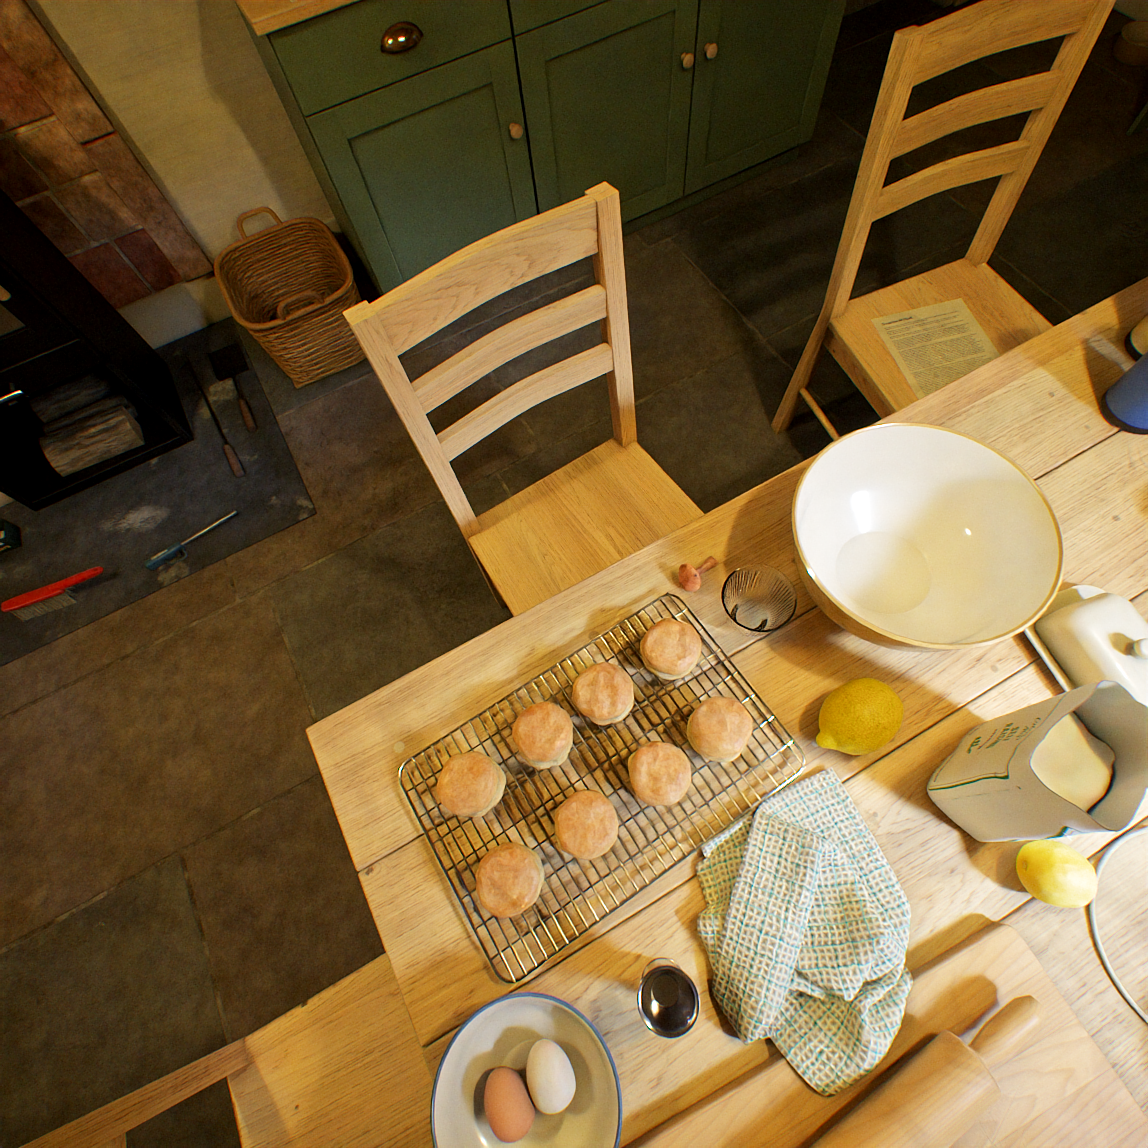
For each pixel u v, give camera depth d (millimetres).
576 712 721
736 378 1889
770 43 1828
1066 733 569
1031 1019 539
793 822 665
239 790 1490
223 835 1449
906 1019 578
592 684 685
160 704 1591
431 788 712
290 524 1779
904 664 733
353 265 2210
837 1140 516
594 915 633
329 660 1608
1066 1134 537
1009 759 533
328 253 1992
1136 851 639
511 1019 602
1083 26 1032
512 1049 601
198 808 1479
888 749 696
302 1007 905
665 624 707
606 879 662
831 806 670
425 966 641
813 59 1943
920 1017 578
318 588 1695
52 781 1529
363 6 1301
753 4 1711
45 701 1616
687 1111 569
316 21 1283
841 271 1268
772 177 2248
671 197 2088
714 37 1723
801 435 1790
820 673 736
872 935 580
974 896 633
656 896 653
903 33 943
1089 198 2097
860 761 693
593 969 630
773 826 643
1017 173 1227
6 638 1692
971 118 1109
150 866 1435
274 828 1448
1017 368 894
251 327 1743
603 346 1050
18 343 1454
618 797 695
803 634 756
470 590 1661
